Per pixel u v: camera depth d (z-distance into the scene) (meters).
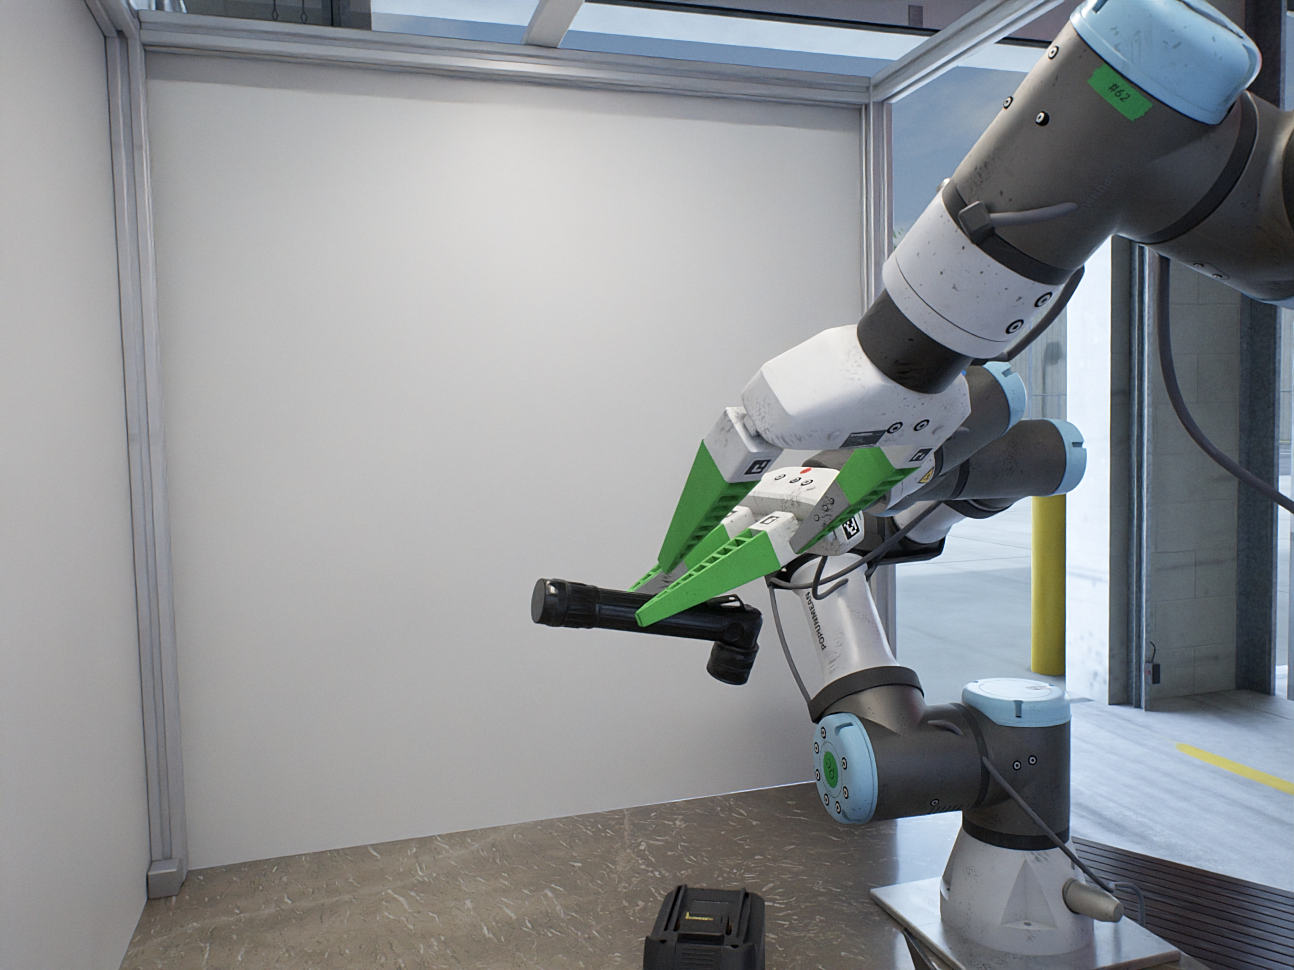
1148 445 3.877
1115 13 0.328
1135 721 3.813
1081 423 4.121
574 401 1.133
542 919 0.914
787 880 0.981
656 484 1.168
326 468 1.057
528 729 1.137
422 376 1.081
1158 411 4.032
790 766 1.240
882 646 0.878
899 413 0.447
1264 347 4.080
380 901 0.957
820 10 3.444
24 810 0.619
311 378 1.047
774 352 1.204
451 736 1.111
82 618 0.776
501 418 1.109
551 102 1.108
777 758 1.234
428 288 1.078
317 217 1.041
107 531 0.872
